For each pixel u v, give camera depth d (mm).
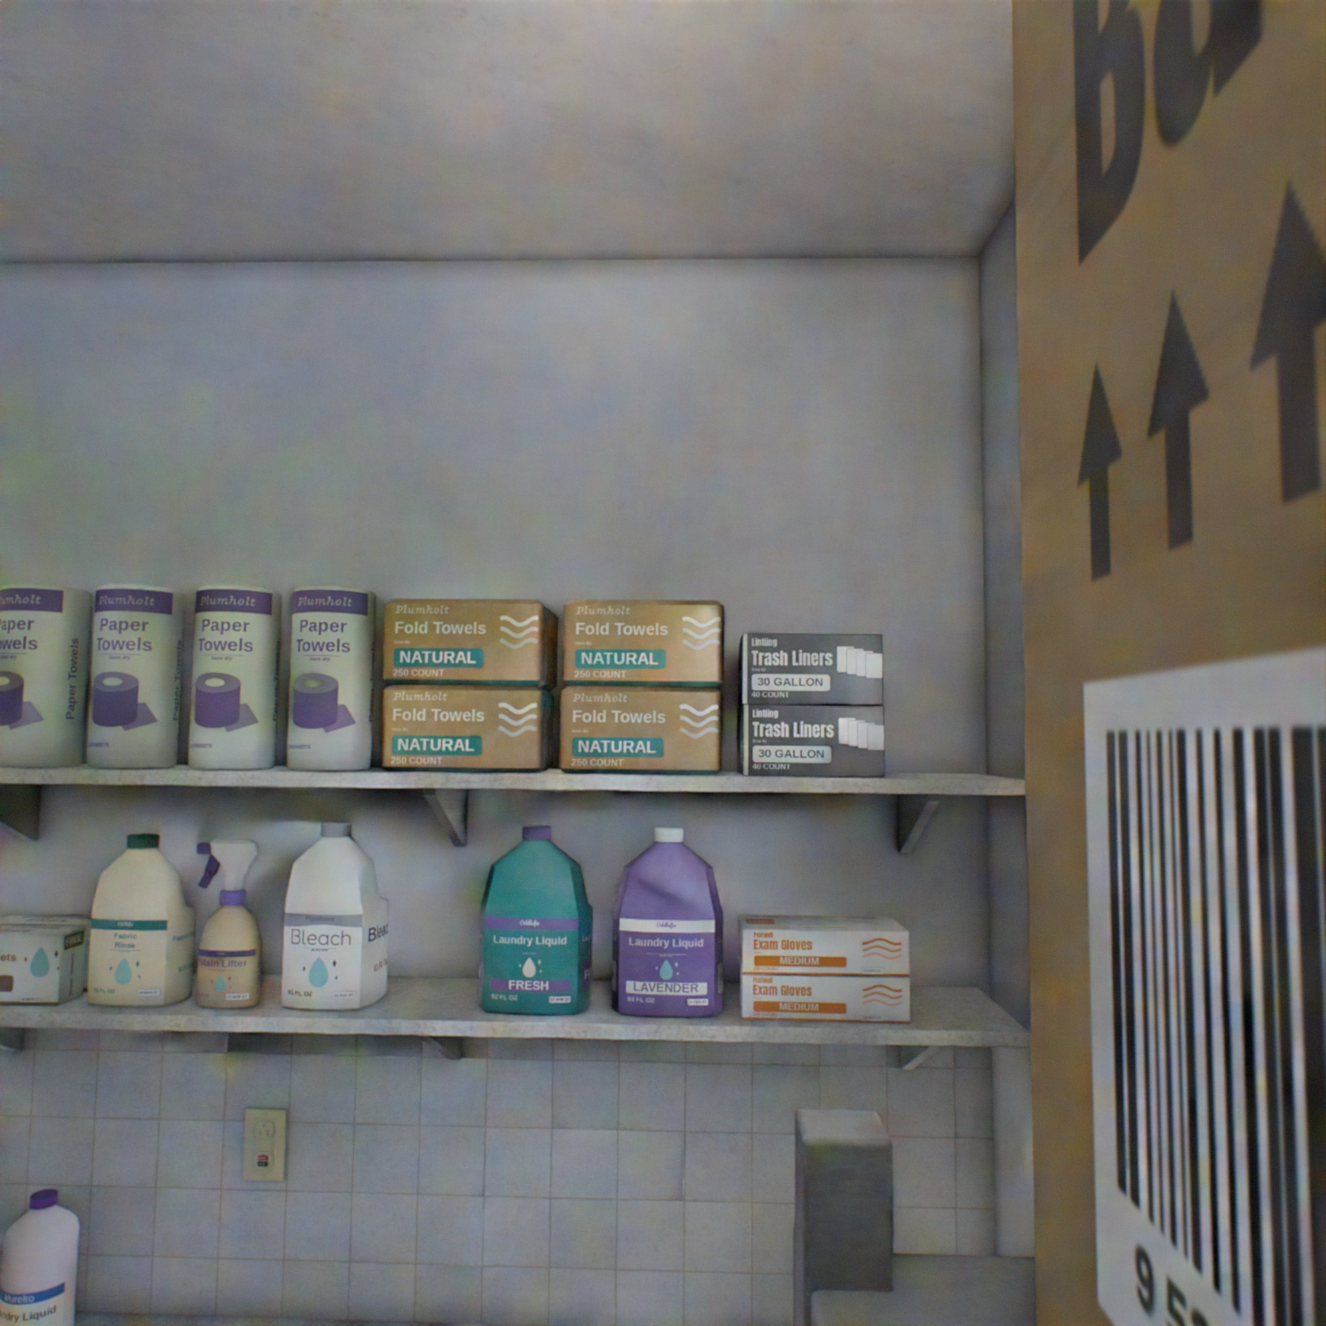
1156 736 171
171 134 1422
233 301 1798
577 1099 1659
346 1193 1660
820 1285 275
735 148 1442
